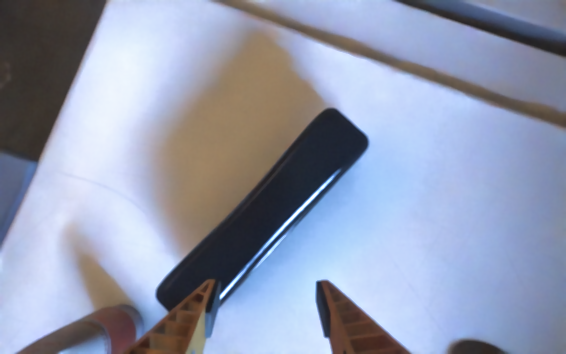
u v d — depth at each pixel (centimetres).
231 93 39.2
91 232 39.2
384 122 38.0
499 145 37.1
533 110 39.2
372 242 37.3
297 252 37.7
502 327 36.1
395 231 37.2
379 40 40.7
